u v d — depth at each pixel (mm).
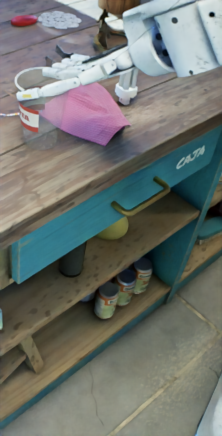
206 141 1032
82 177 798
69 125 878
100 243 1313
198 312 1781
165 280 1713
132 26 555
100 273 1255
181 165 1023
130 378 1608
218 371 1642
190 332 1725
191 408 1558
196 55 515
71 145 845
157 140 873
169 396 1579
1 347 1115
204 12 471
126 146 855
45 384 1467
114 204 919
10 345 1123
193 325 1743
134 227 1355
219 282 1865
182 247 1559
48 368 1498
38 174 795
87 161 822
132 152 846
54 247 885
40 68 778
